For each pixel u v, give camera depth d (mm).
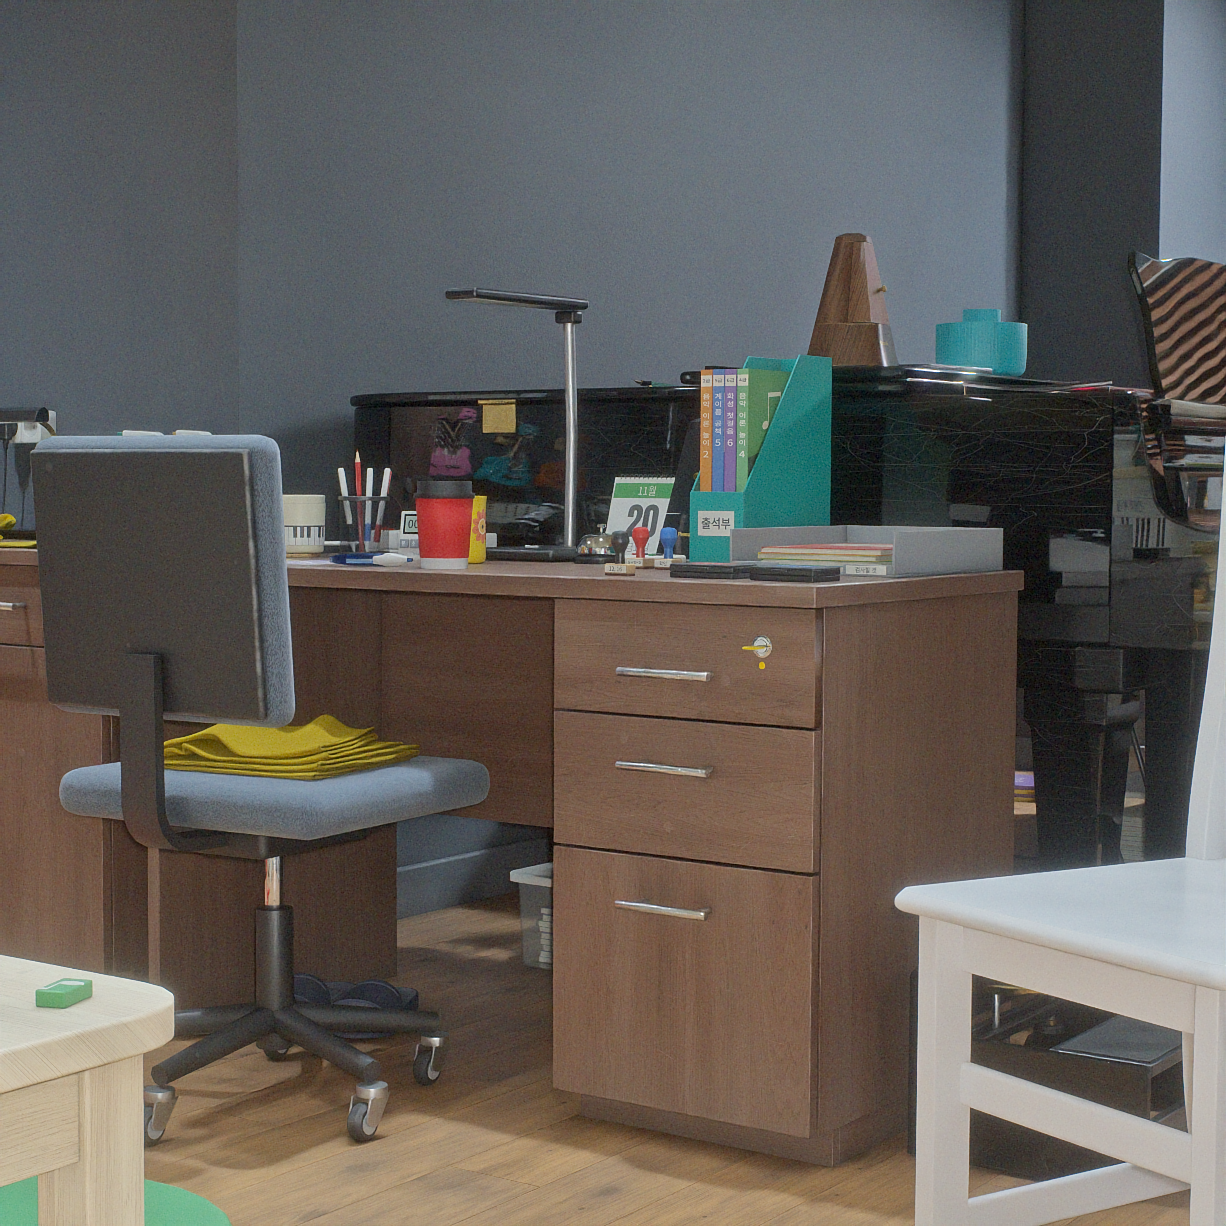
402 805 2967
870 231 5875
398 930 4280
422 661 3769
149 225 4091
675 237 5116
